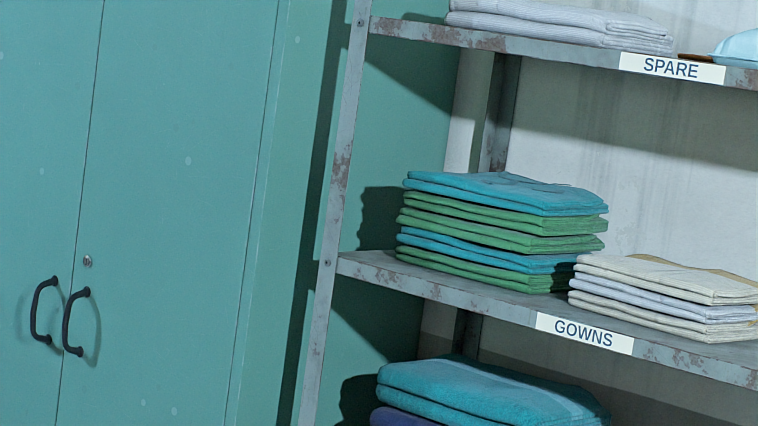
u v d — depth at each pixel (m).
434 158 2.828
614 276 2.241
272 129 2.496
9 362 2.941
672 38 2.443
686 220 2.541
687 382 2.542
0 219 2.954
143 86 2.692
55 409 2.854
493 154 2.782
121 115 2.729
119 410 2.740
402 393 2.517
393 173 2.747
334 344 2.712
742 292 2.179
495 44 2.268
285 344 2.615
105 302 2.761
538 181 2.544
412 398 2.501
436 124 2.814
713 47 2.507
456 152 2.840
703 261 2.522
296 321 2.625
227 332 2.566
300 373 2.658
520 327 2.753
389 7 2.655
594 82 2.651
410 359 2.887
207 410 2.598
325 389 2.716
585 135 2.663
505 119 2.764
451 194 2.413
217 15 2.574
